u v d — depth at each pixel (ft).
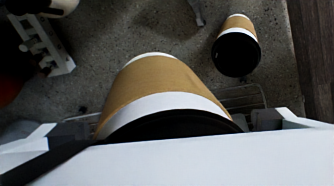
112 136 0.359
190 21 1.687
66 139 0.363
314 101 5.650
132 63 0.581
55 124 0.397
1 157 0.242
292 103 1.957
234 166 0.224
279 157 0.236
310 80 5.420
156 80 0.467
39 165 0.205
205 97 0.457
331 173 0.214
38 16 1.634
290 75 1.851
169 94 0.427
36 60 1.628
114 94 0.487
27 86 1.924
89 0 1.639
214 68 1.836
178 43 1.756
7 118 2.056
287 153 0.242
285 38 1.728
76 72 1.867
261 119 0.406
